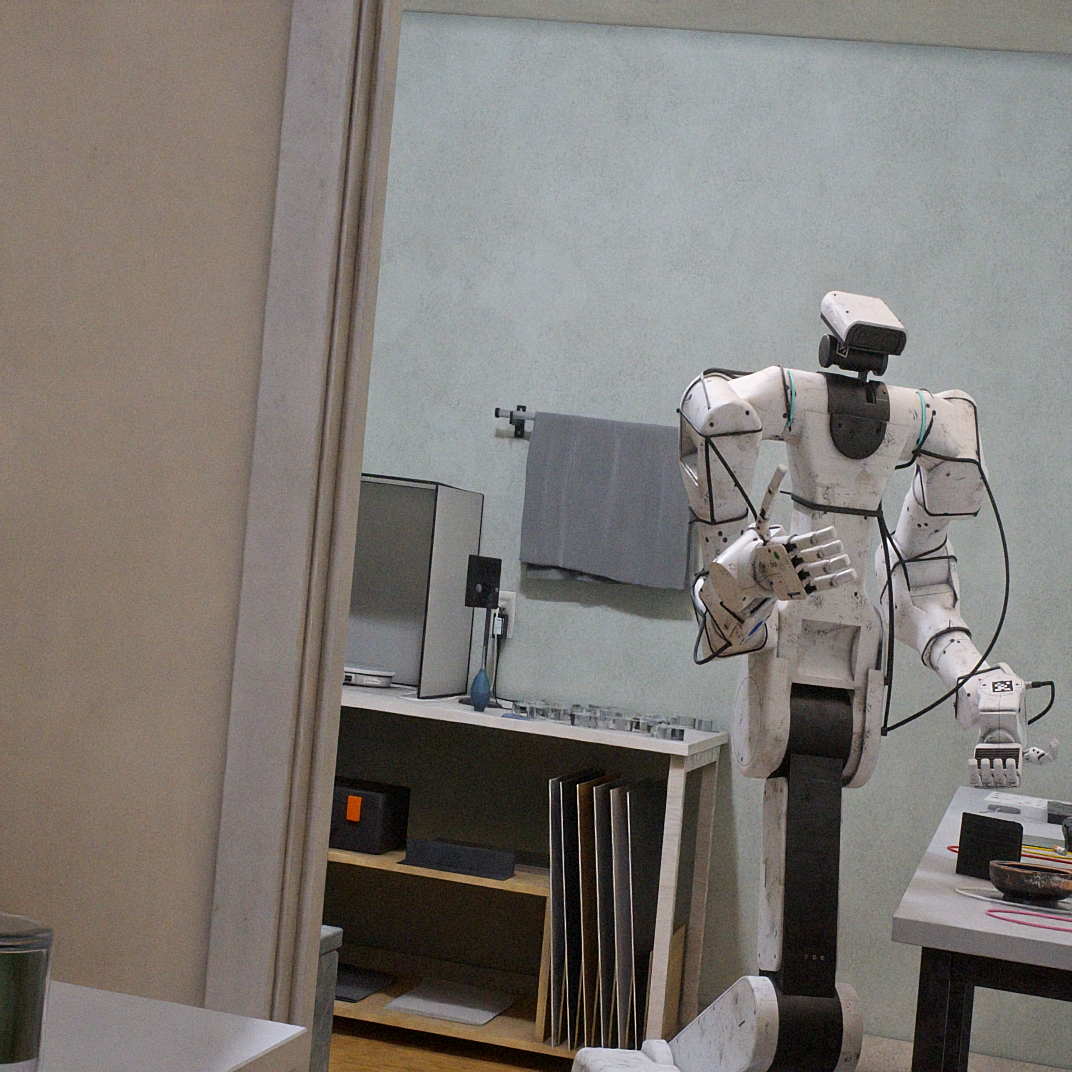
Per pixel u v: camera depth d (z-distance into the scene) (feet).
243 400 6.129
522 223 20.873
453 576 19.885
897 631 12.617
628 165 20.639
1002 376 19.759
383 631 20.880
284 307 6.060
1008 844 10.920
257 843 6.039
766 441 20.258
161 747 6.161
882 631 11.829
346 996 19.026
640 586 20.507
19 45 6.323
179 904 6.136
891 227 20.032
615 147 20.674
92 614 6.222
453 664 20.147
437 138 21.098
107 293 6.237
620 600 20.549
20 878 6.255
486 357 20.924
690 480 11.672
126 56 6.241
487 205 20.961
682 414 11.699
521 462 20.814
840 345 11.663
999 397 19.761
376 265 6.230
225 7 6.172
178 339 6.181
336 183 6.033
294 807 6.064
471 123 21.020
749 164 20.362
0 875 6.270
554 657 20.688
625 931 18.424
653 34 20.614
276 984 6.063
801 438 11.604
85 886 6.206
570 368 20.723
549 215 20.811
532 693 20.730
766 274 20.298
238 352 6.136
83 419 6.244
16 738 6.269
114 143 6.243
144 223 6.215
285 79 6.124
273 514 6.052
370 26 6.118
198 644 6.142
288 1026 4.760
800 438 11.618
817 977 11.628
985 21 18.945
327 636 6.150
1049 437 19.646
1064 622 19.573
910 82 20.025
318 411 6.031
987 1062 19.608
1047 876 10.013
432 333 21.060
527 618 20.761
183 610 6.156
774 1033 11.474
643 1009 18.323
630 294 20.602
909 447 11.766
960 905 9.848
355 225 6.137
